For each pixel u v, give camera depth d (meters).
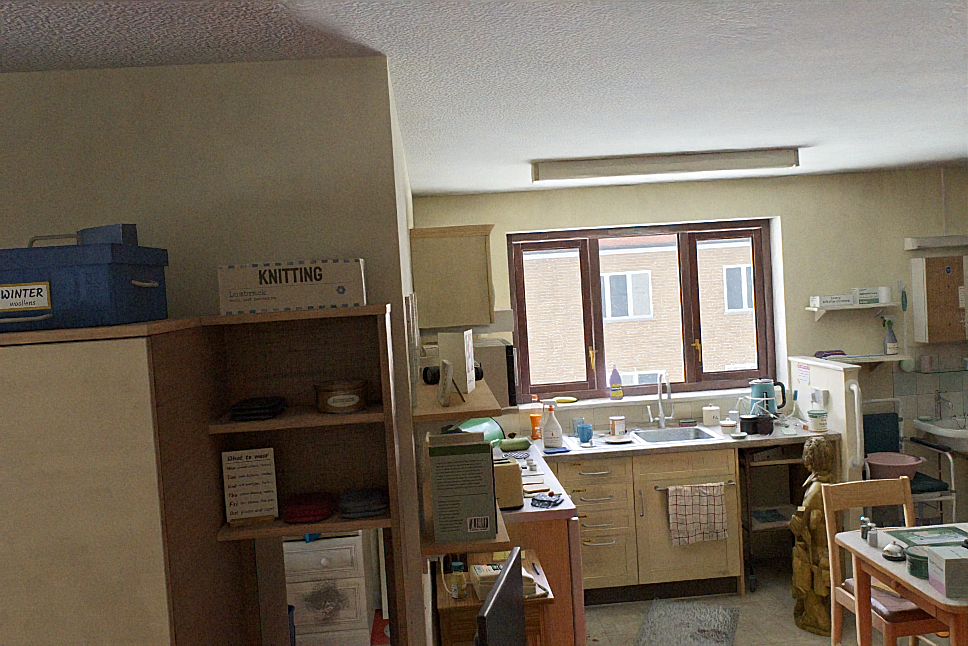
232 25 1.592
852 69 2.293
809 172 4.905
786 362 5.112
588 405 5.011
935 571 2.677
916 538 3.161
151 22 1.546
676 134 3.213
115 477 1.344
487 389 2.321
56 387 1.332
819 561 4.077
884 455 4.918
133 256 1.469
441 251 3.312
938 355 5.164
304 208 1.868
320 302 1.679
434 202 4.917
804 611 4.143
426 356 2.742
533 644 3.308
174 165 1.845
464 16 1.625
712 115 2.858
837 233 5.092
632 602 4.553
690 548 4.506
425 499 2.403
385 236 1.883
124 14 1.494
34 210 1.829
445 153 3.324
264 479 1.730
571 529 3.414
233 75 1.846
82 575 1.347
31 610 1.344
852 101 2.763
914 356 5.152
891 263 5.124
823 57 2.137
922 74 2.414
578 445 4.644
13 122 1.818
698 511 4.451
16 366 1.327
